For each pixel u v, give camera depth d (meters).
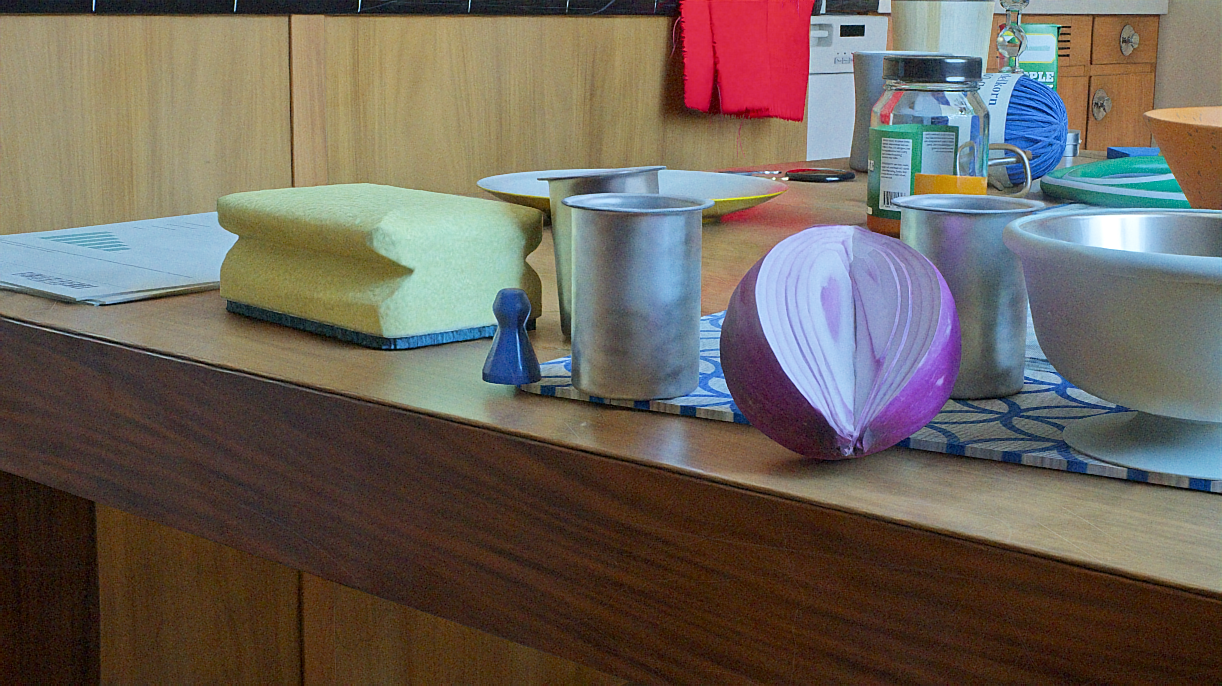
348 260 0.738
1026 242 0.529
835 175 1.395
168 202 1.633
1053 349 0.540
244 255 0.786
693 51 2.078
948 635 0.483
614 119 2.065
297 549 0.667
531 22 1.946
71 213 1.562
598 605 0.568
